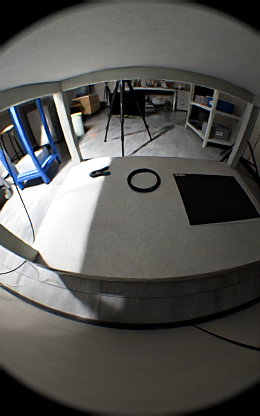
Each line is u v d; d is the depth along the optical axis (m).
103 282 0.500
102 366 0.094
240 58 0.080
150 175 0.618
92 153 1.252
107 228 0.433
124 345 0.193
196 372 0.068
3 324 0.089
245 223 0.429
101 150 1.286
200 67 0.231
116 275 0.332
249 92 0.319
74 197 0.530
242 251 0.355
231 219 0.434
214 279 0.487
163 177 0.608
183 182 0.570
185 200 0.499
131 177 0.601
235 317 0.269
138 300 0.452
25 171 0.836
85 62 0.192
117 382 0.059
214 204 0.484
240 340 0.115
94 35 0.068
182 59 0.193
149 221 0.450
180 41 0.092
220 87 0.351
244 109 0.873
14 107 0.393
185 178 0.589
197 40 0.075
